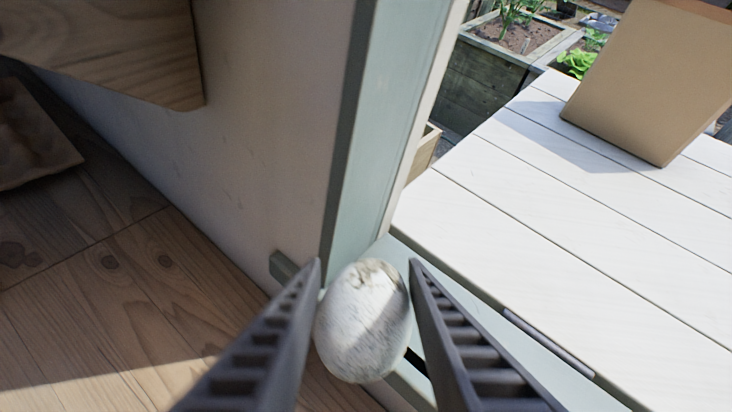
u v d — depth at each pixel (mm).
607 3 2991
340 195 236
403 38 186
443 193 426
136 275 409
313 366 370
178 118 344
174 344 365
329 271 301
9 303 369
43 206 454
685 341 336
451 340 97
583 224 425
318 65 195
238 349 94
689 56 458
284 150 255
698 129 482
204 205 412
